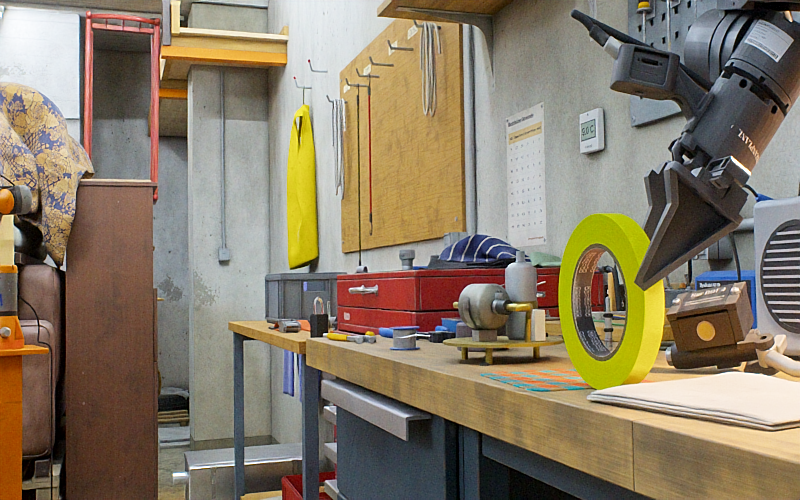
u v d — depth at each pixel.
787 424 0.518
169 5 4.934
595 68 1.870
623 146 1.769
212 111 5.663
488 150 2.403
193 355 5.573
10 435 2.455
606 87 1.829
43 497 3.782
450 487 0.969
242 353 3.712
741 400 0.578
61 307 4.113
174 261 8.239
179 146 8.298
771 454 0.445
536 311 0.971
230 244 5.666
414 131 2.950
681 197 0.641
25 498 4.091
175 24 4.901
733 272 1.196
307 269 4.636
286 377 4.544
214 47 5.028
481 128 2.448
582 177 1.923
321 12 4.312
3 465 2.441
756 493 0.454
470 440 0.939
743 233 1.433
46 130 4.012
